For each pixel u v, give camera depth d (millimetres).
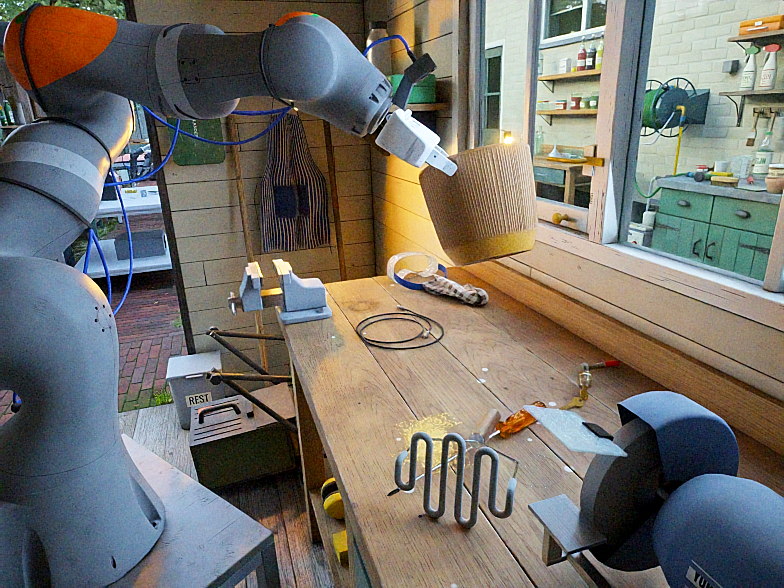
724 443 500
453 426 841
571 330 1168
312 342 1168
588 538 476
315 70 702
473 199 795
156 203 4196
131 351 3266
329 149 2355
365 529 640
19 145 706
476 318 1266
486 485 707
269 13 2208
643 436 481
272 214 2417
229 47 715
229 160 2336
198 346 2550
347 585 1334
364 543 626
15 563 672
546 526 492
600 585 502
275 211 2418
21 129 721
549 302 1234
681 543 418
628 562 510
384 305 1375
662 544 438
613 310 1062
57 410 647
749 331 786
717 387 828
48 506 674
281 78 706
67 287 644
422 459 764
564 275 1199
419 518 654
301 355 1107
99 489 714
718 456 503
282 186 2368
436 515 648
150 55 750
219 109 790
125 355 3216
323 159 2465
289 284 1288
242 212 2315
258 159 2373
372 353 1106
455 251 840
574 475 719
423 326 1218
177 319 3758
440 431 827
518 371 1006
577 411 868
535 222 834
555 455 762
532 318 1255
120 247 4471
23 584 676
